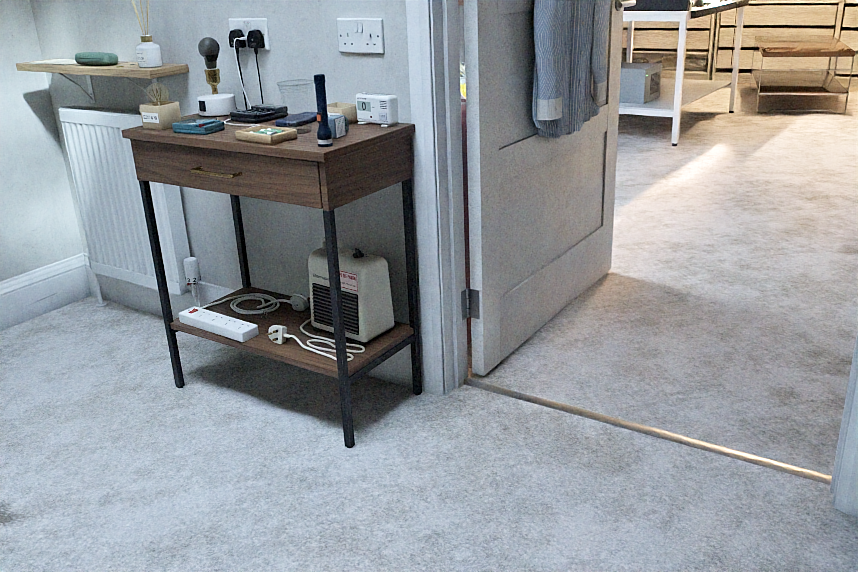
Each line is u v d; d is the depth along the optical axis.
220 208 2.616
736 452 2.011
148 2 2.392
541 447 2.074
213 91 2.292
